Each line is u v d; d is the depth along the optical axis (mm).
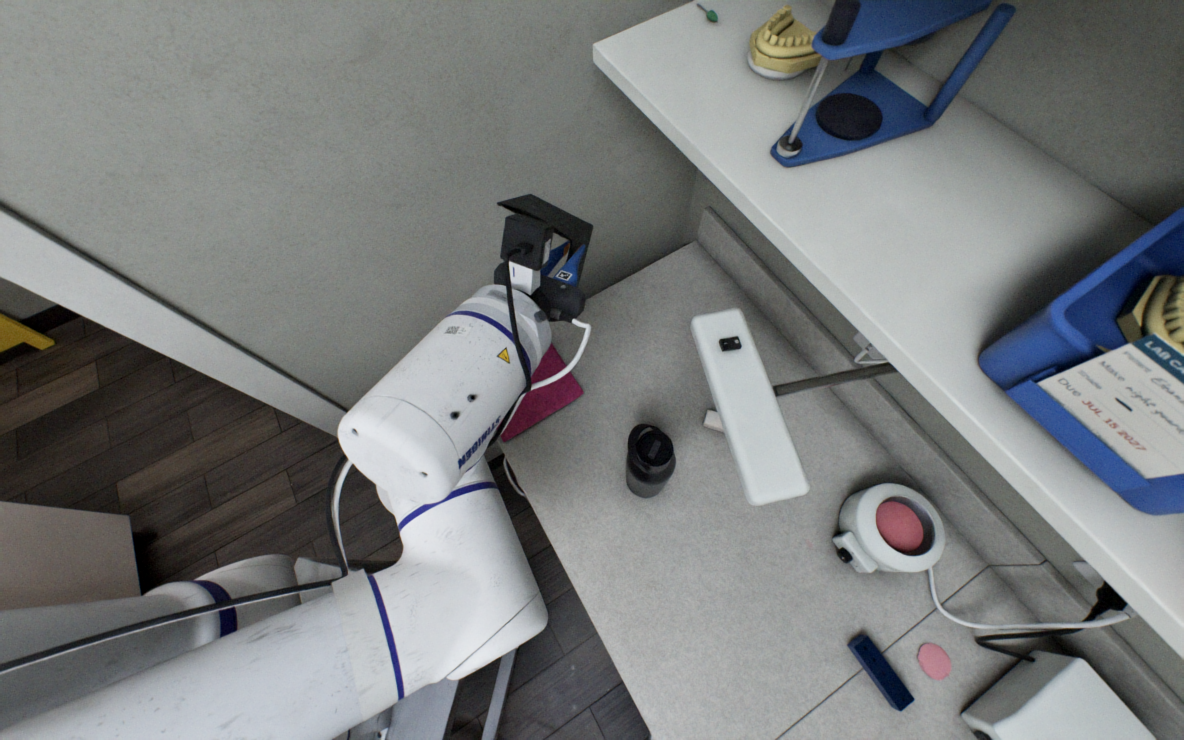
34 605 1243
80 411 1931
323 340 758
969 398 339
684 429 866
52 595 1294
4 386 1998
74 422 1911
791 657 710
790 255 416
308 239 601
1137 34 352
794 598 742
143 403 1933
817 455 835
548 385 907
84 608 518
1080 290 288
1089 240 391
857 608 733
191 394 1940
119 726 281
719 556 773
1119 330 352
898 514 731
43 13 343
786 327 911
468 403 364
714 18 531
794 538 779
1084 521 301
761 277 901
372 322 786
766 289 906
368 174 576
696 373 912
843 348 812
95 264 485
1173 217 308
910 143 446
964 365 350
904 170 433
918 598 734
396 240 678
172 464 1816
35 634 459
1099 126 395
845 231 407
